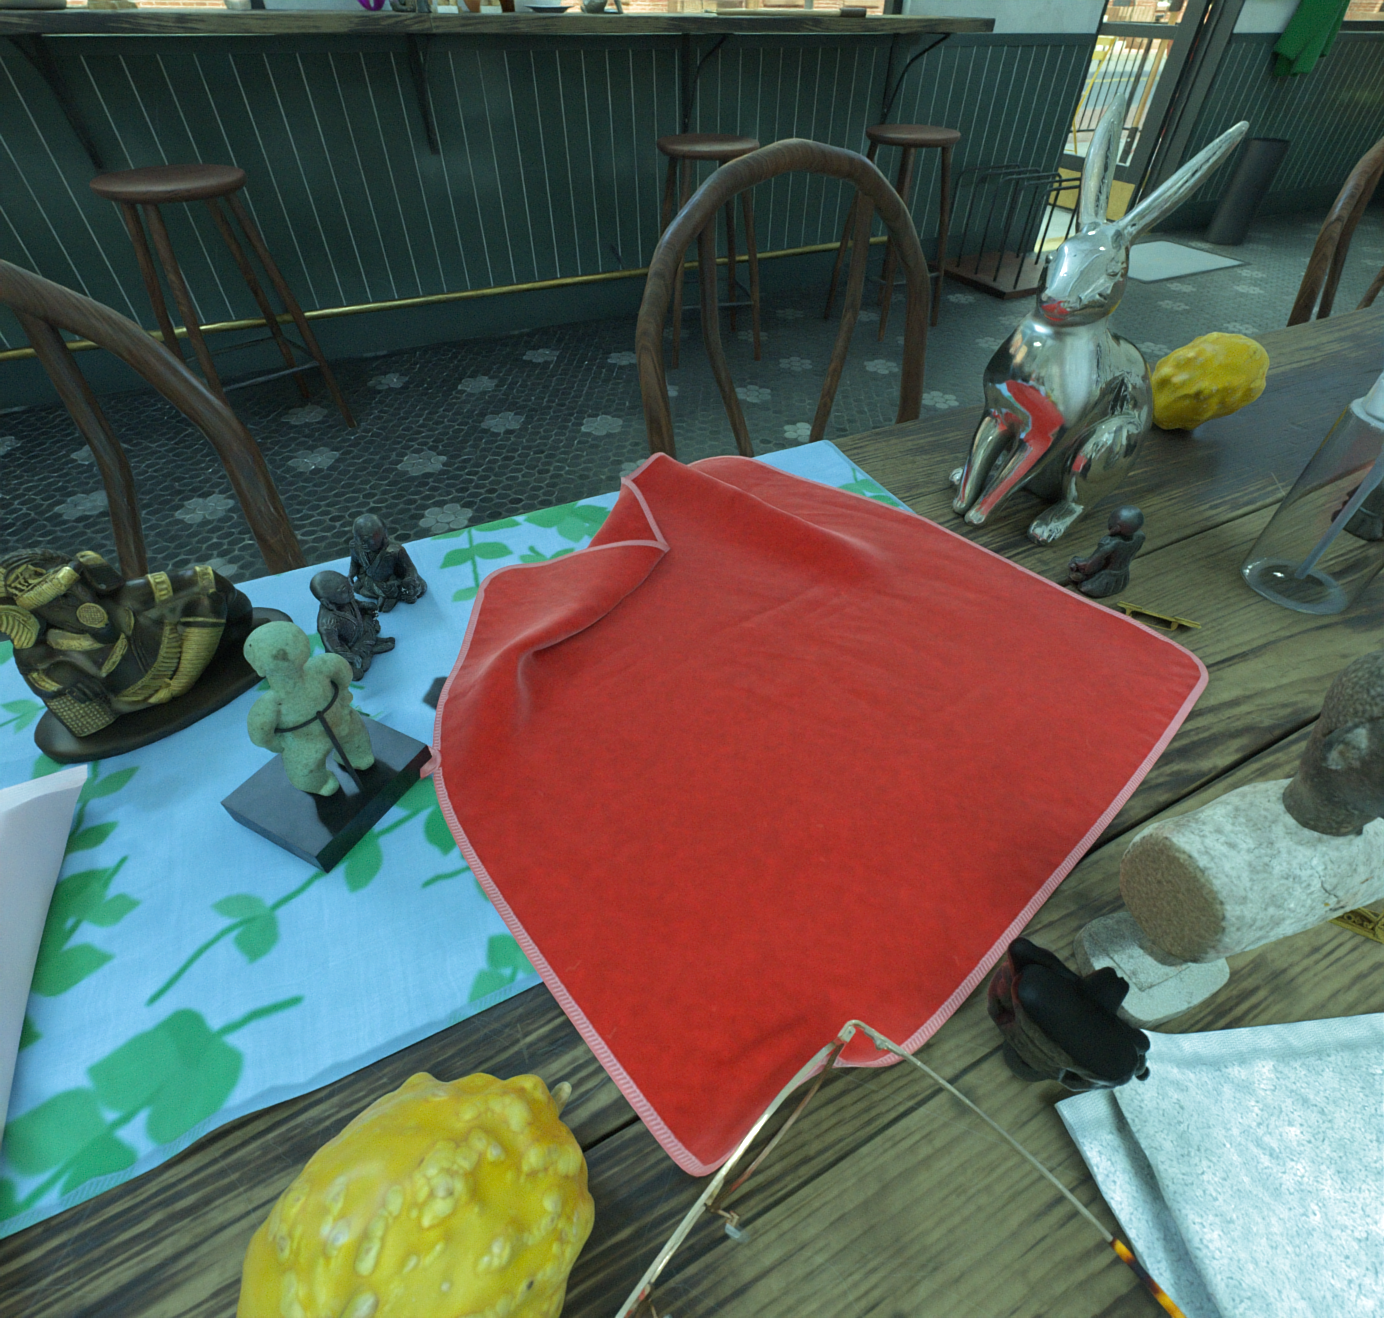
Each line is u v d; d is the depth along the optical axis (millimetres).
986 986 233
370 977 231
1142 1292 178
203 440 2075
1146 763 301
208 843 262
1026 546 421
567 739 304
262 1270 130
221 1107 198
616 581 369
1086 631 363
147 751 298
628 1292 177
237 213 1741
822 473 480
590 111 2447
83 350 2087
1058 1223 188
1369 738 148
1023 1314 175
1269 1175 192
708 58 2360
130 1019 221
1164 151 3899
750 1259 182
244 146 2096
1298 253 3826
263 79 2028
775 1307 175
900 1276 180
